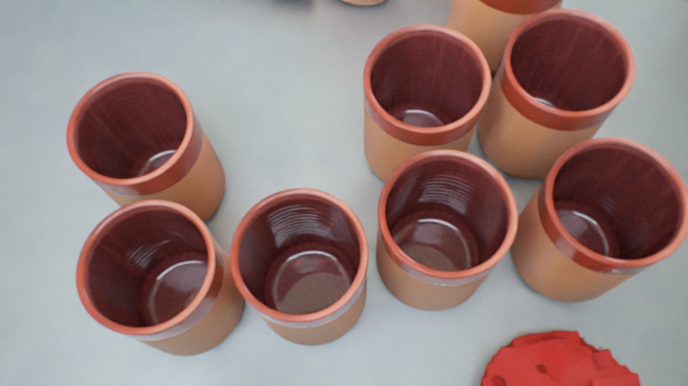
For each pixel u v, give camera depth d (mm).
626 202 405
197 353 418
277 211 374
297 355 426
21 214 473
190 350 403
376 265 447
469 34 460
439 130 370
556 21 403
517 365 396
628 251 413
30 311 446
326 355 425
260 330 433
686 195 349
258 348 429
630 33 509
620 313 427
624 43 387
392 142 396
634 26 511
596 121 381
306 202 370
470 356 421
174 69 516
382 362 422
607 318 426
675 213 355
